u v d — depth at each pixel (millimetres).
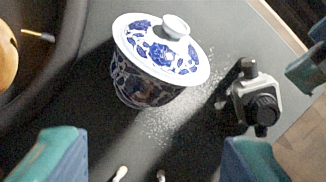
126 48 286
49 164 70
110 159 405
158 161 408
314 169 429
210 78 375
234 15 352
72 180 80
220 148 406
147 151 403
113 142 397
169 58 286
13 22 343
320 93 387
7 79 335
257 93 328
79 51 359
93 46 357
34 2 337
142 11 347
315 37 257
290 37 365
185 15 350
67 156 76
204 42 361
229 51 365
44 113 382
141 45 284
